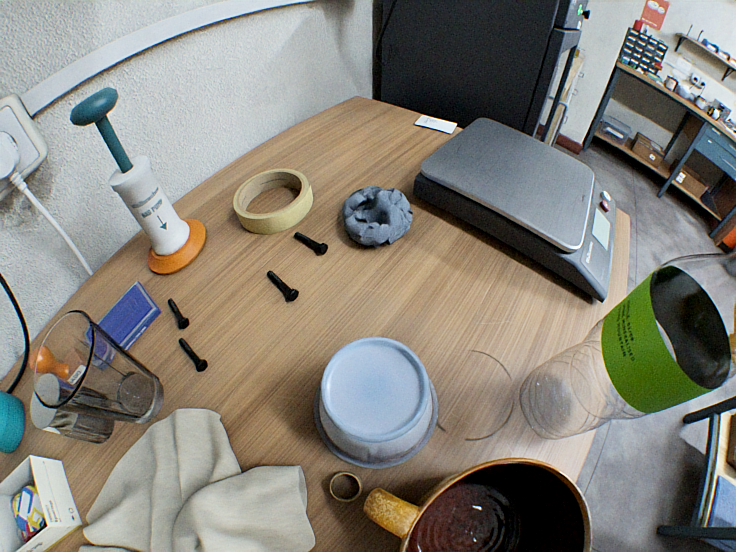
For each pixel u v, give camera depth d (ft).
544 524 0.411
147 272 0.918
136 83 0.788
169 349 0.751
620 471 2.473
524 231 0.883
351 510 0.537
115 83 0.713
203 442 0.591
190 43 0.868
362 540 0.493
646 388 0.284
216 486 0.471
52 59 0.449
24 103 0.426
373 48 1.770
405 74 1.781
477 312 0.839
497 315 0.832
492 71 1.411
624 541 1.886
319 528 0.507
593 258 0.851
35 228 0.677
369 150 1.327
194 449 0.563
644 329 0.288
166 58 0.828
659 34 4.057
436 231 1.023
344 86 1.803
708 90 3.930
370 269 0.927
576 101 5.799
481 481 0.548
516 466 0.428
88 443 0.539
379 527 0.512
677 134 5.407
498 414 0.665
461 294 0.875
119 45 0.609
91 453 0.524
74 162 0.730
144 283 0.889
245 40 1.065
